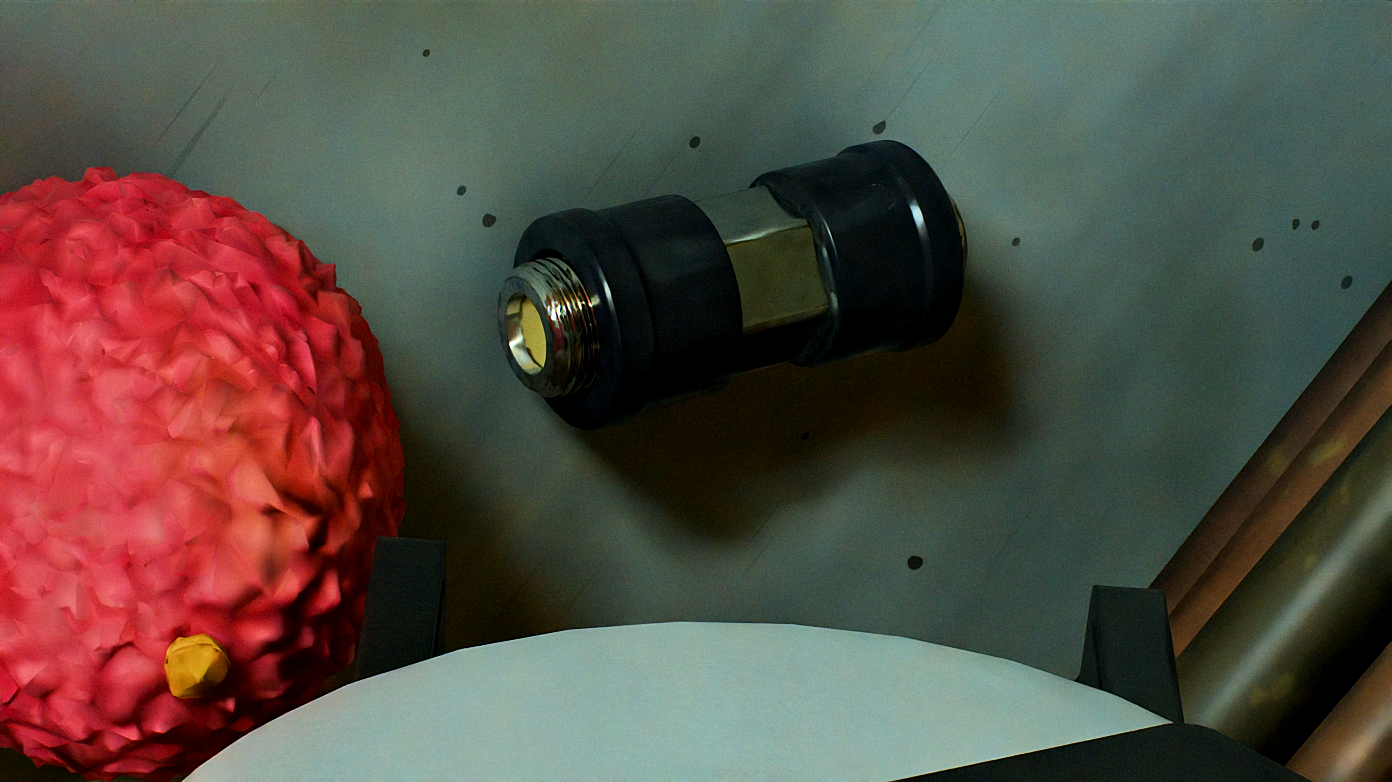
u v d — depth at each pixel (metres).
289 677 0.231
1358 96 0.314
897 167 0.278
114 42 0.251
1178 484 0.322
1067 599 0.321
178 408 0.226
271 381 0.230
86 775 0.237
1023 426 0.310
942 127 0.291
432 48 0.264
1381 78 0.314
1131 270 0.309
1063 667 0.325
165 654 0.226
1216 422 0.321
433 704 0.193
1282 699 0.279
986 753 0.188
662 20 0.273
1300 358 0.324
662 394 0.270
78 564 0.225
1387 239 0.323
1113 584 0.323
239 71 0.257
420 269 0.272
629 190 0.278
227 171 0.260
